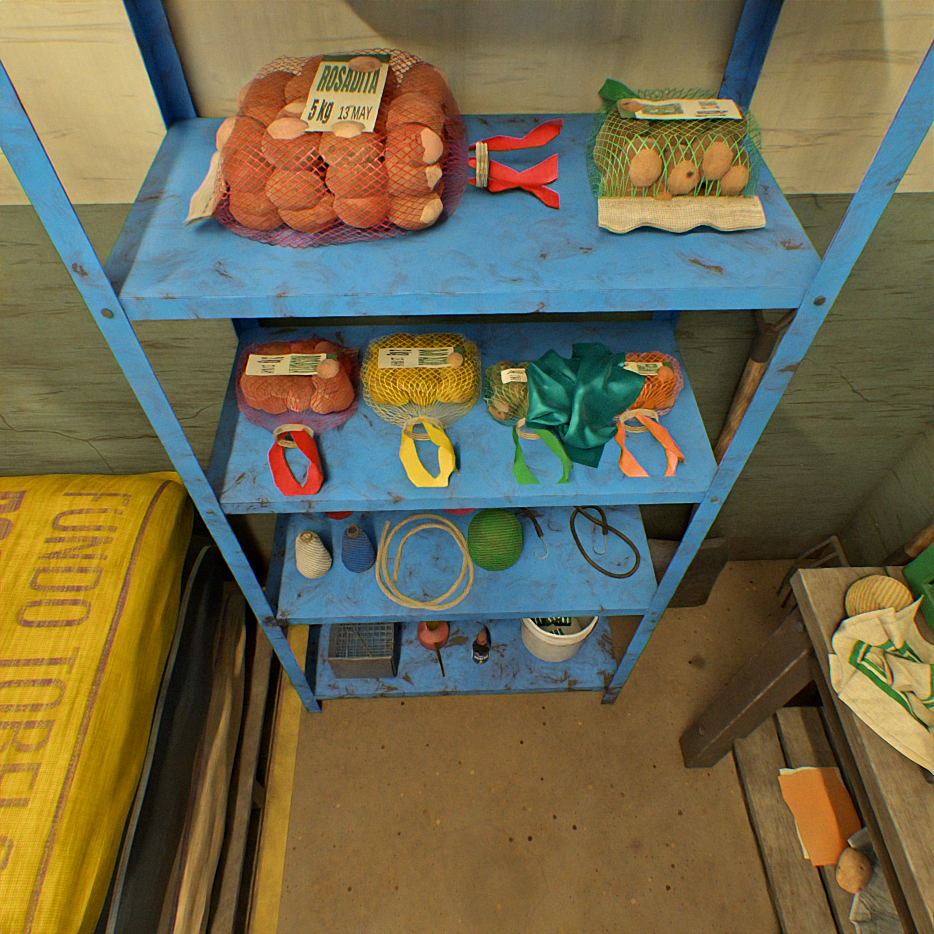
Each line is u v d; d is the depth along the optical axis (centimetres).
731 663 185.6
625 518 147.5
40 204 62.1
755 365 132.7
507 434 109.6
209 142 90.7
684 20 89.0
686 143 77.5
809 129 101.0
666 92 96.1
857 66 94.2
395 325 125.5
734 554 202.0
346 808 163.3
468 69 92.9
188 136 91.7
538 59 92.1
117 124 97.2
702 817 162.4
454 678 170.5
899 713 91.8
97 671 97.7
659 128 77.8
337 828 160.6
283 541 143.6
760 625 192.4
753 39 89.4
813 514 185.8
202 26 87.7
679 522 186.8
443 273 73.8
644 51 91.8
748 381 135.6
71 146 99.5
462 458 106.5
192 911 126.6
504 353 121.1
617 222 76.1
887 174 62.4
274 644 141.6
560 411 102.7
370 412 112.3
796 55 92.8
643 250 76.5
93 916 93.4
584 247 76.8
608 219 76.0
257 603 126.6
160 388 81.2
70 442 151.9
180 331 127.7
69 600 103.0
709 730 152.0
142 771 111.6
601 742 172.8
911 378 144.2
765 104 97.9
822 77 95.2
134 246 76.5
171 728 119.3
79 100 94.4
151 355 132.2
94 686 96.5
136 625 105.5
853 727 93.5
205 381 138.3
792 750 147.7
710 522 109.1
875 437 159.8
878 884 131.8
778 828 138.5
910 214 112.9
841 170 106.3
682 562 119.3
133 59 90.5
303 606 134.5
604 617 180.8
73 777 89.6
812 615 103.4
